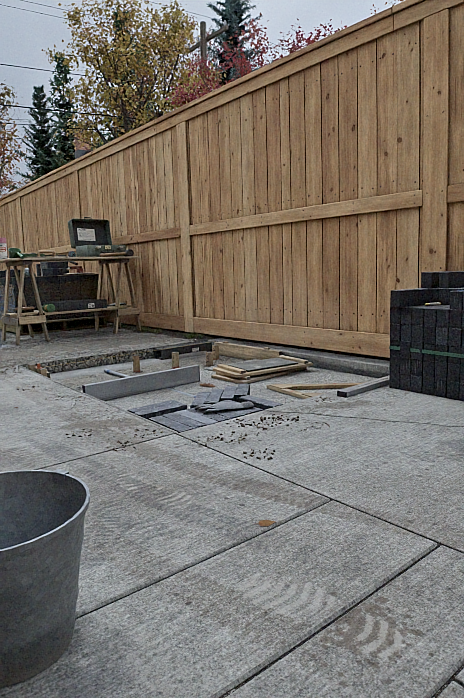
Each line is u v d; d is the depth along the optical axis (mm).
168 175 4667
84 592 940
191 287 4558
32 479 917
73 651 787
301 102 3332
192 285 4561
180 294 4743
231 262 4102
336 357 3350
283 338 3713
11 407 2318
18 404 2370
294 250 3546
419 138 2720
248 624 841
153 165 4848
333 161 3189
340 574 973
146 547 1095
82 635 823
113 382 2750
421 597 892
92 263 6189
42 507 912
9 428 1993
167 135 4604
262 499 1311
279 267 3682
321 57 3139
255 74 3591
